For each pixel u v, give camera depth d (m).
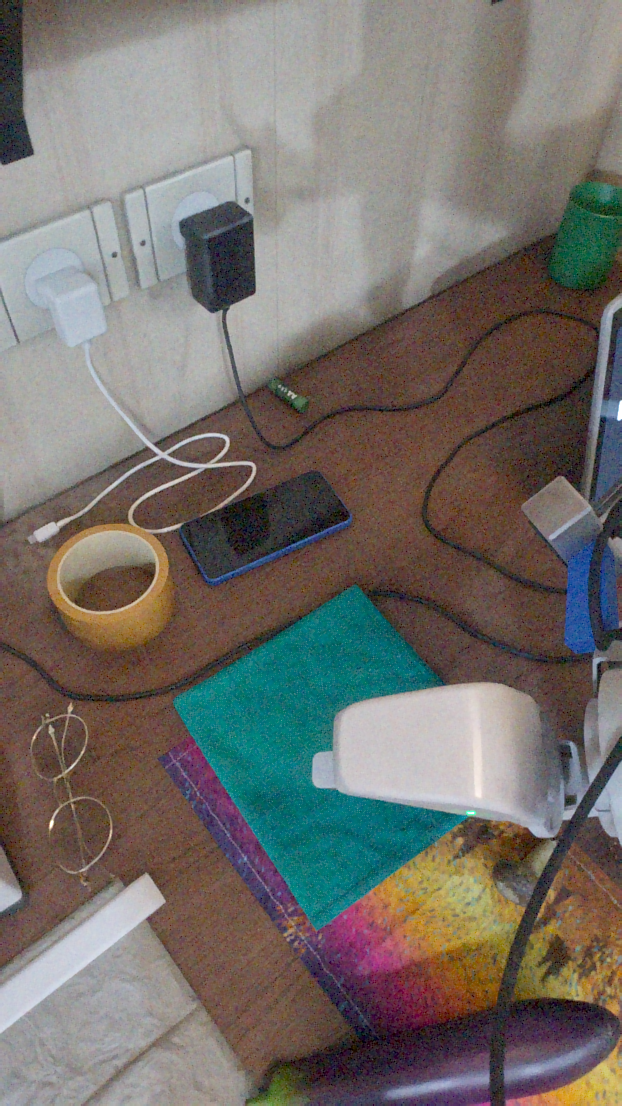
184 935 0.496
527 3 0.693
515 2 0.682
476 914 0.506
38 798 0.546
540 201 0.933
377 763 0.301
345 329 0.850
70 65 0.472
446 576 0.666
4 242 0.518
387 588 0.657
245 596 0.649
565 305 0.894
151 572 0.660
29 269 0.542
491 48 0.700
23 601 0.642
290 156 0.636
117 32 0.477
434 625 0.636
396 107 0.675
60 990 0.474
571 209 0.851
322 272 0.761
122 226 0.577
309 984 0.481
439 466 0.741
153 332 0.669
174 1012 0.469
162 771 0.559
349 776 0.305
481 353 0.840
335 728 0.321
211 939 0.495
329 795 0.546
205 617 0.636
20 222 0.521
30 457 0.674
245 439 0.757
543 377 0.819
